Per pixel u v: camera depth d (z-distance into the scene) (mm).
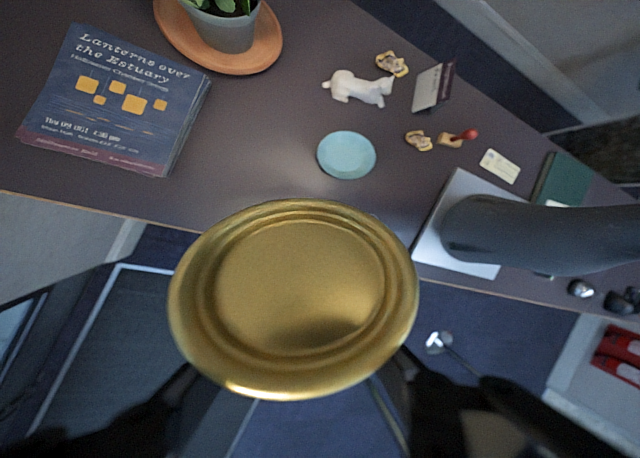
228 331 91
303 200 115
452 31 1446
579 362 2447
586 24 1283
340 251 117
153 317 1144
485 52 1558
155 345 1168
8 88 267
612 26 1257
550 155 600
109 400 1140
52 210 568
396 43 416
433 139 477
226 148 352
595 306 830
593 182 697
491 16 1374
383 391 1761
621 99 1699
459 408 55
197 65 323
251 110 355
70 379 1071
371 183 445
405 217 485
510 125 543
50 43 272
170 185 336
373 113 423
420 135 446
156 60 286
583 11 1227
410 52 428
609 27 1266
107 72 272
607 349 2315
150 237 1088
